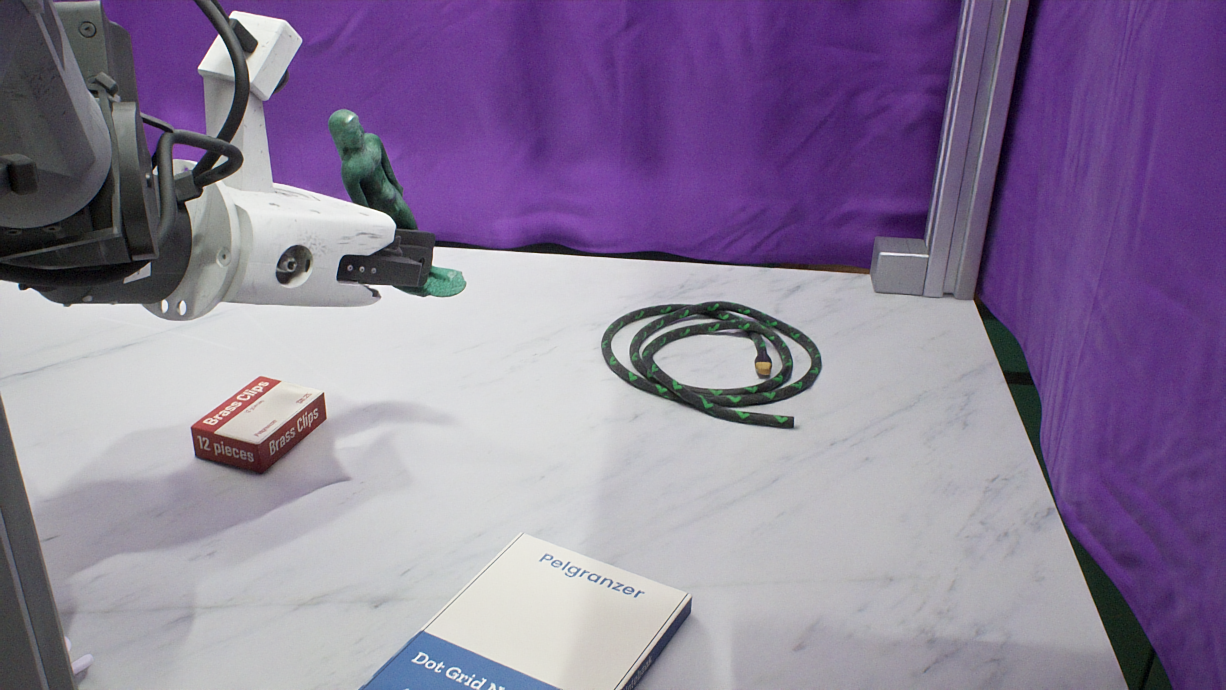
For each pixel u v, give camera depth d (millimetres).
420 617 604
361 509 685
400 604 613
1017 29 856
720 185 986
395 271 606
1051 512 700
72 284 429
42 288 492
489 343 871
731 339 887
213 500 689
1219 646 510
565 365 844
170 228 458
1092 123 738
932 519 691
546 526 675
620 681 551
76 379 809
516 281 968
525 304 930
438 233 1036
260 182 570
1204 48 552
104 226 415
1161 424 595
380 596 618
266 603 611
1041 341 827
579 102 970
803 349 875
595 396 807
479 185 1004
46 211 384
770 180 979
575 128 982
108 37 489
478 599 599
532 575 617
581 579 616
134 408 777
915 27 912
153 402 784
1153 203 597
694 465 735
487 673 553
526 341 875
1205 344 556
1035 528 686
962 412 800
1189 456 567
